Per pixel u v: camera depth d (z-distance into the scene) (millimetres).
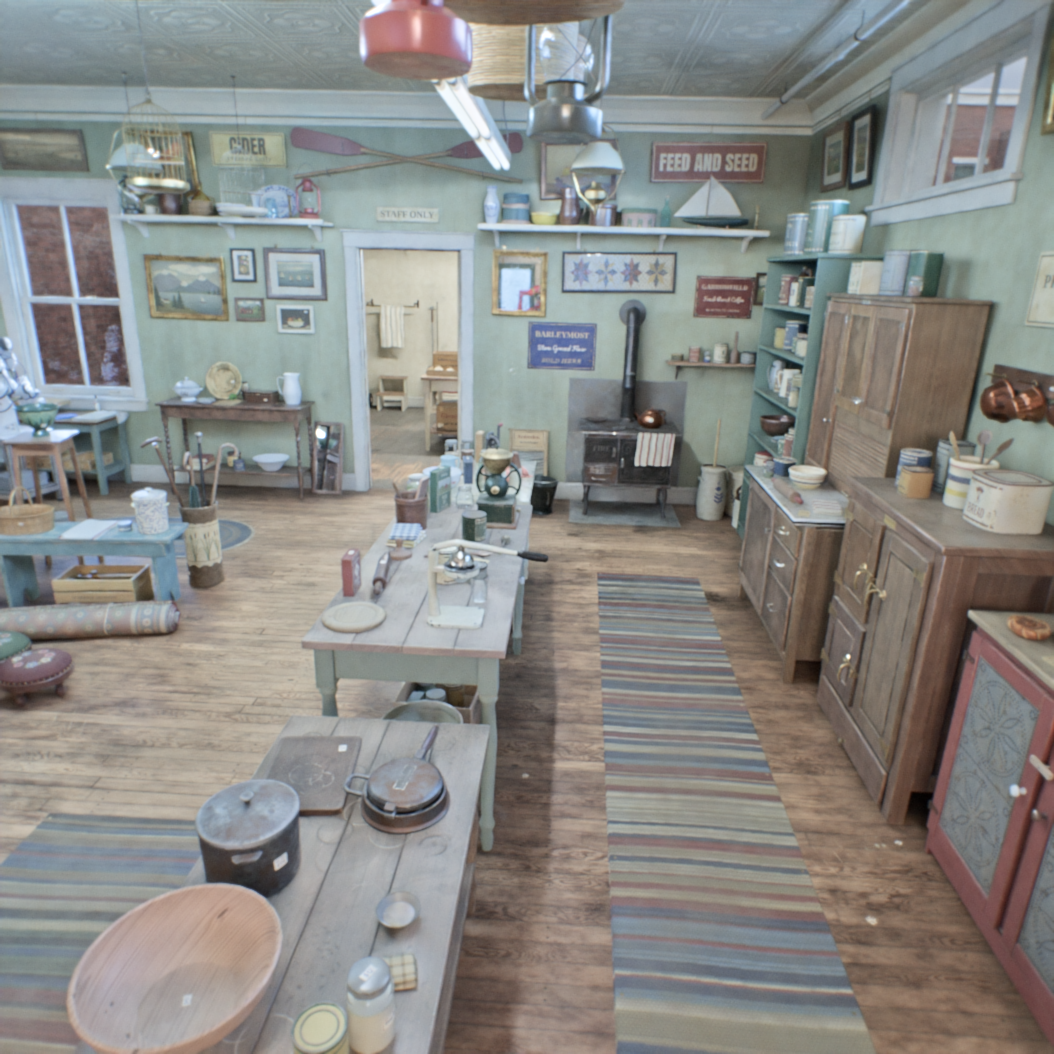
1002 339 2991
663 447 5761
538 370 6213
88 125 5815
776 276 5187
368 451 6578
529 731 3192
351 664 2329
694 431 6299
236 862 1451
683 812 2726
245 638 3922
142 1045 1212
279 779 1863
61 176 5944
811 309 4194
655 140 5627
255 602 4347
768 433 5328
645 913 2288
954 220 3413
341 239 5975
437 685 3442
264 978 1236
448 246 5926
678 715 3332
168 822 2605
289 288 6105
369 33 958
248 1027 1272
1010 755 2097
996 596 2429
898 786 2652
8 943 2126
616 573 4913
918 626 2510
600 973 2092
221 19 4012
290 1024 1279
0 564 4025
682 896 2355
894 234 4052
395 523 3336
